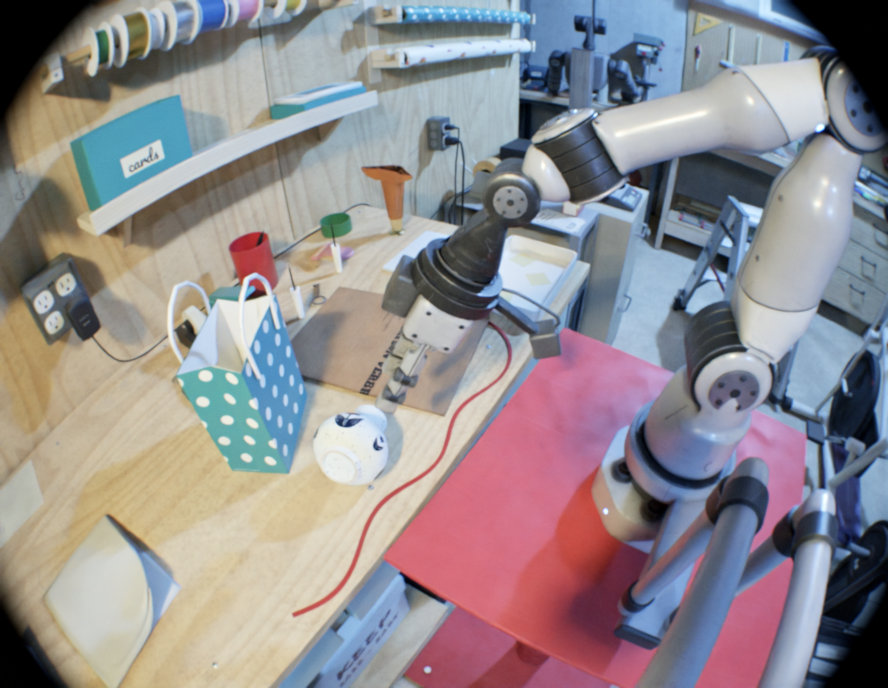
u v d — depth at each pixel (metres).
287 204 0.906
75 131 0.435
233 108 0.679
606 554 0.407
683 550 0.203
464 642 1.102
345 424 0.465
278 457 0.494
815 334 2.036
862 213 1.594
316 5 0.698
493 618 0.368
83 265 0.546
